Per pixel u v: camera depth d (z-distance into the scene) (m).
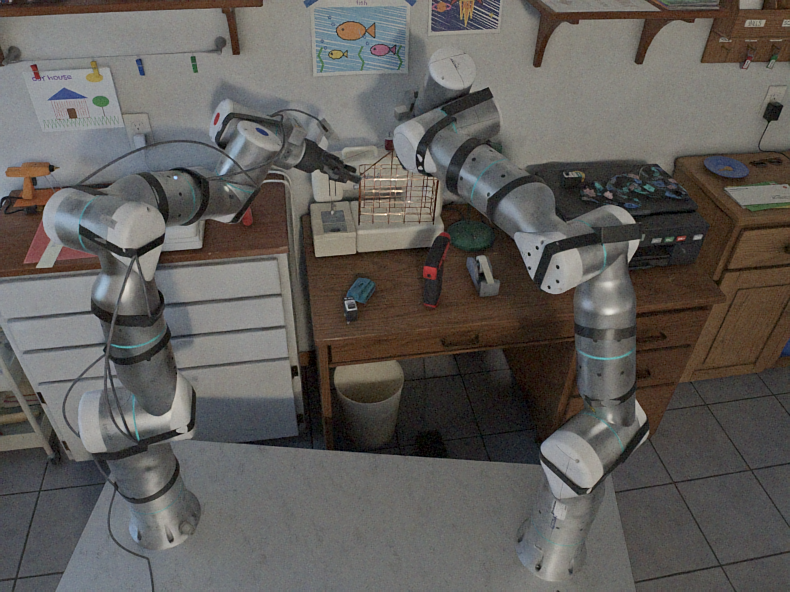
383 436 2.246
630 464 2.252
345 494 1.511
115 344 1.069
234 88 1.821
